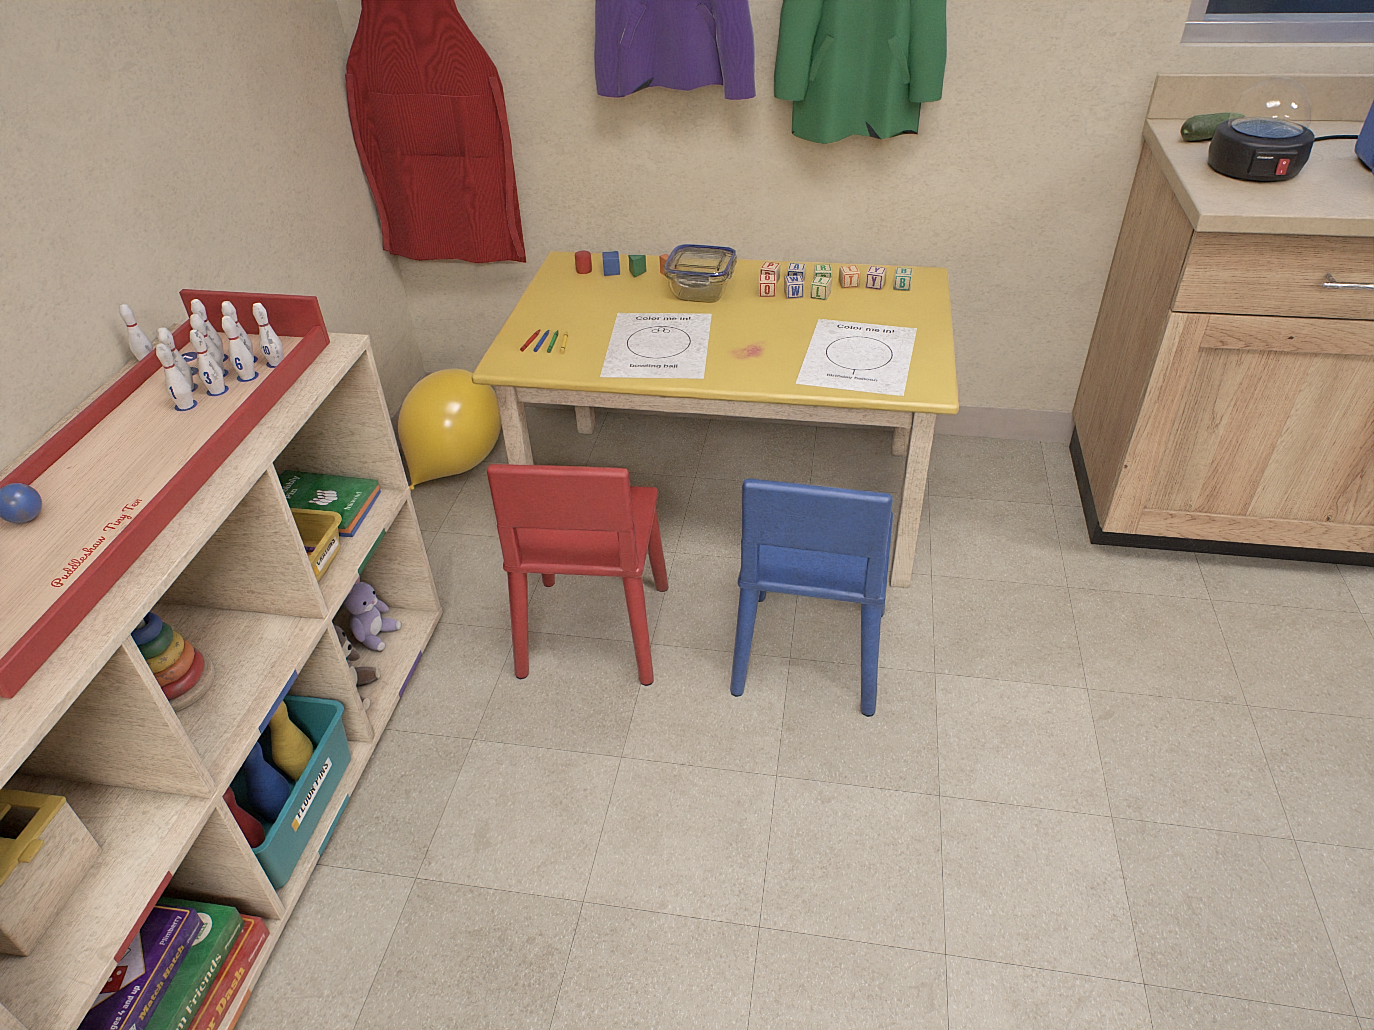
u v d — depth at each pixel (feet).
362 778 6.257
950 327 7.042
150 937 4.779
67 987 3.954
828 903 5.506
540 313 7.403
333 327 7.768
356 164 7.922
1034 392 8.552
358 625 6.708
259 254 6.733
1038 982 5.138
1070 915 5.411
